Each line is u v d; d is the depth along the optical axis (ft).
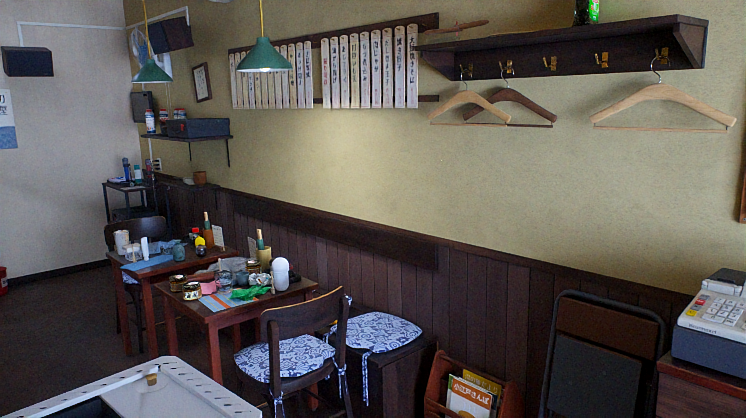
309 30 10.025
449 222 8.173
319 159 10.440
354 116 9.448
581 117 6.348
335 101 9.632
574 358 6.580
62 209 16.738
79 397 4.618
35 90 15.837
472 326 8.160
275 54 8.296
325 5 9.559
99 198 17.403
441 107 7.702
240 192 13.077
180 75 14.667
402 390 8.338
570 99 6.415
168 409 4.477
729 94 5.199
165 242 11.565
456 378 7.951
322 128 10.207
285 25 10.579
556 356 6.755
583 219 6.534
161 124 14.128
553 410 6.764
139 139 17.942
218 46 12.781
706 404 4.423
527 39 5.961
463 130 7.692
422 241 8.577
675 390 4.593
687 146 5.547
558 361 6.734
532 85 6.761
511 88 6.879
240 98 12.194
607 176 6.227
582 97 6.301
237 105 12.545
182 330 12.648
